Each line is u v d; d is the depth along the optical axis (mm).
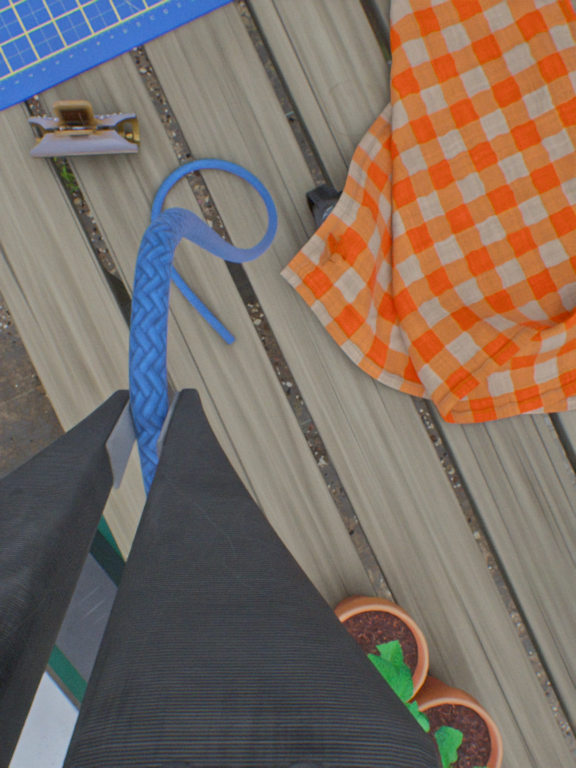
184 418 113
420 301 508
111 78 511
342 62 517
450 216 518
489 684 531
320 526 523
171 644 65
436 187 516
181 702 58
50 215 511
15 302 512
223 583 73
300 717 57
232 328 518
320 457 1282
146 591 72
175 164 514
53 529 85
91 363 515
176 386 517
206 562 76
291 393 1277
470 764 463
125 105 512
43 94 509
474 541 528
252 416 520
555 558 531
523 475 528
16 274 511
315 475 522
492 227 520
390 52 533
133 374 115
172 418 114
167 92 513
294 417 521
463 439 526
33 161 510
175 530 82
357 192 471
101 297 514
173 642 65
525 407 524
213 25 513
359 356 508
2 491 92
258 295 518
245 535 81
